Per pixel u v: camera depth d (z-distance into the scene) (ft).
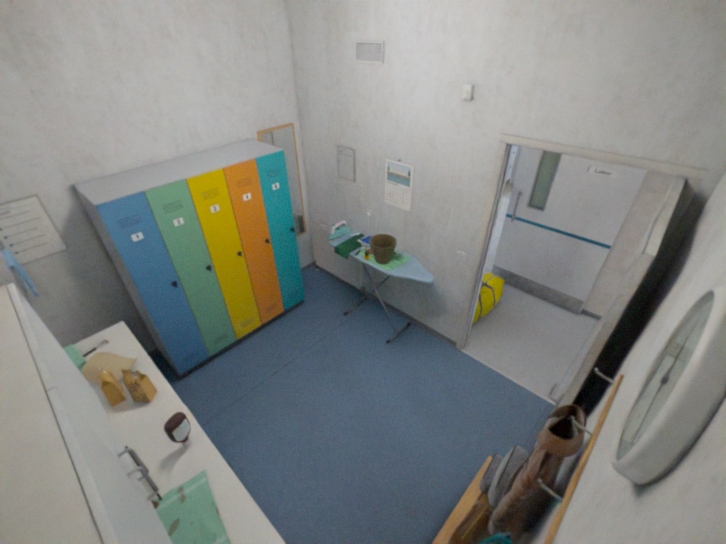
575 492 3.193
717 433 1.150
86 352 8.034
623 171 9.998
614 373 5.630
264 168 9.973
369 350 11.710
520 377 10.695
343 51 9.683
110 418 6.679
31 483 2.163
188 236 9.151
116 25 7.857
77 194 8.566
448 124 8.492
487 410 9.842
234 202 9.718
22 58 7.042
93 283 9.607
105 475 2.549
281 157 10.235
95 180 8.577
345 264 13.609
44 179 8.016
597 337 5.043
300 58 10.917
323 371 11.068
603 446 3.063
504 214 19.239
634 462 1.440
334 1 9.189
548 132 7.086
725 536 0.834
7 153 7.422
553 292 13.060
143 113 8.881
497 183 8.254
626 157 6.356
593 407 6.016
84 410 3.323
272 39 10.475
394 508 7.954
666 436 1.317
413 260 10.793
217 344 11.295
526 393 10.245
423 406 9.994
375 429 9.478
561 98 6.684
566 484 4.082
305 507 8.017
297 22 10.367
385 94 9.353
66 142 8.036
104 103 8.248
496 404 9.984
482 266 9.784
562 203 11.494
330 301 13.768
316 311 13.323
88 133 8.255
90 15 7.496
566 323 12.474
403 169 10.000
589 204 10.962
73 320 9.615
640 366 3.446
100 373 6.518
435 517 7.791
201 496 5.533
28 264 8.421
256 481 8.494
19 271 5.995
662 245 6.558
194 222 9.117
